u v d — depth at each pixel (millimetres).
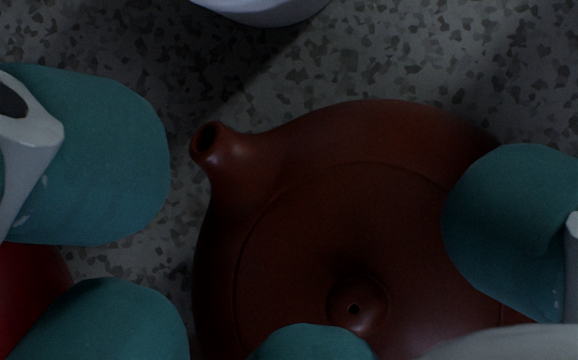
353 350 174
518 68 348
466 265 170
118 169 153
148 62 363
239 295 303
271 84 358
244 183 305
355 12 353
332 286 293
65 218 151
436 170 296
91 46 366
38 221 148
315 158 301
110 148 152
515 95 348
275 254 297
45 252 329
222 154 304
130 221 159
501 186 165
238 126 361
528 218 160
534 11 346
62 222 151
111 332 166
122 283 173
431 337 291
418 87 352
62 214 150
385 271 291
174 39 362
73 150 147
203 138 311
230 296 305
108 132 152
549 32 346
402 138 301
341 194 295
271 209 300
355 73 355
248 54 359
